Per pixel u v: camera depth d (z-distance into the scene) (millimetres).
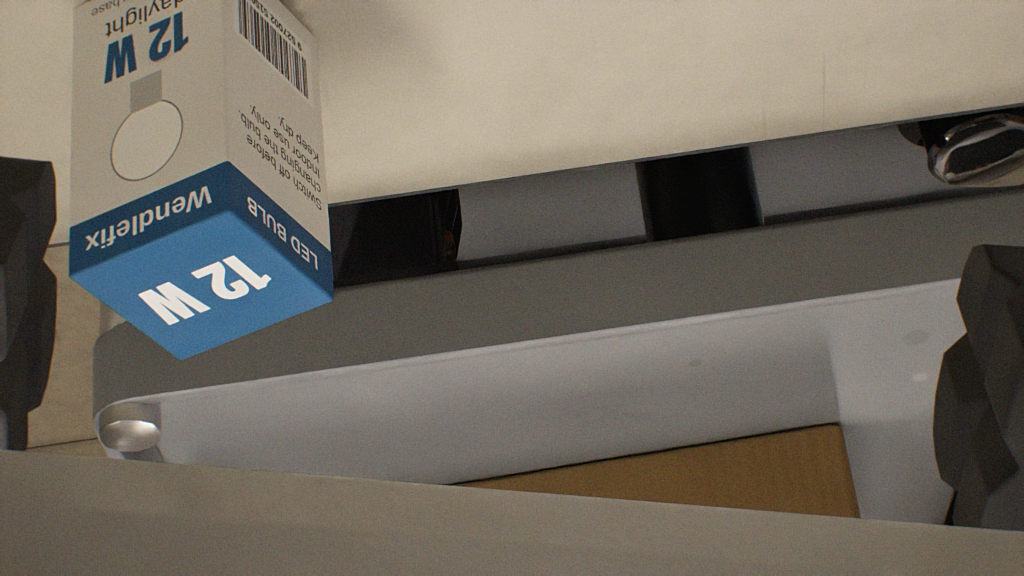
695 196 1243
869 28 831
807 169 1373
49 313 153
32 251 146
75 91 752
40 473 102
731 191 1248
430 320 880
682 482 983
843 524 106
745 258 881
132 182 717
